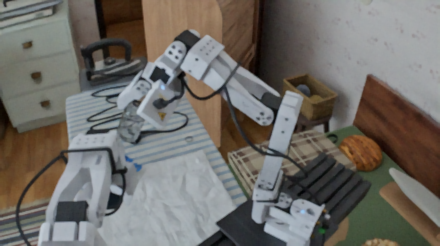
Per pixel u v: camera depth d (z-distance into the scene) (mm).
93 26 2391
